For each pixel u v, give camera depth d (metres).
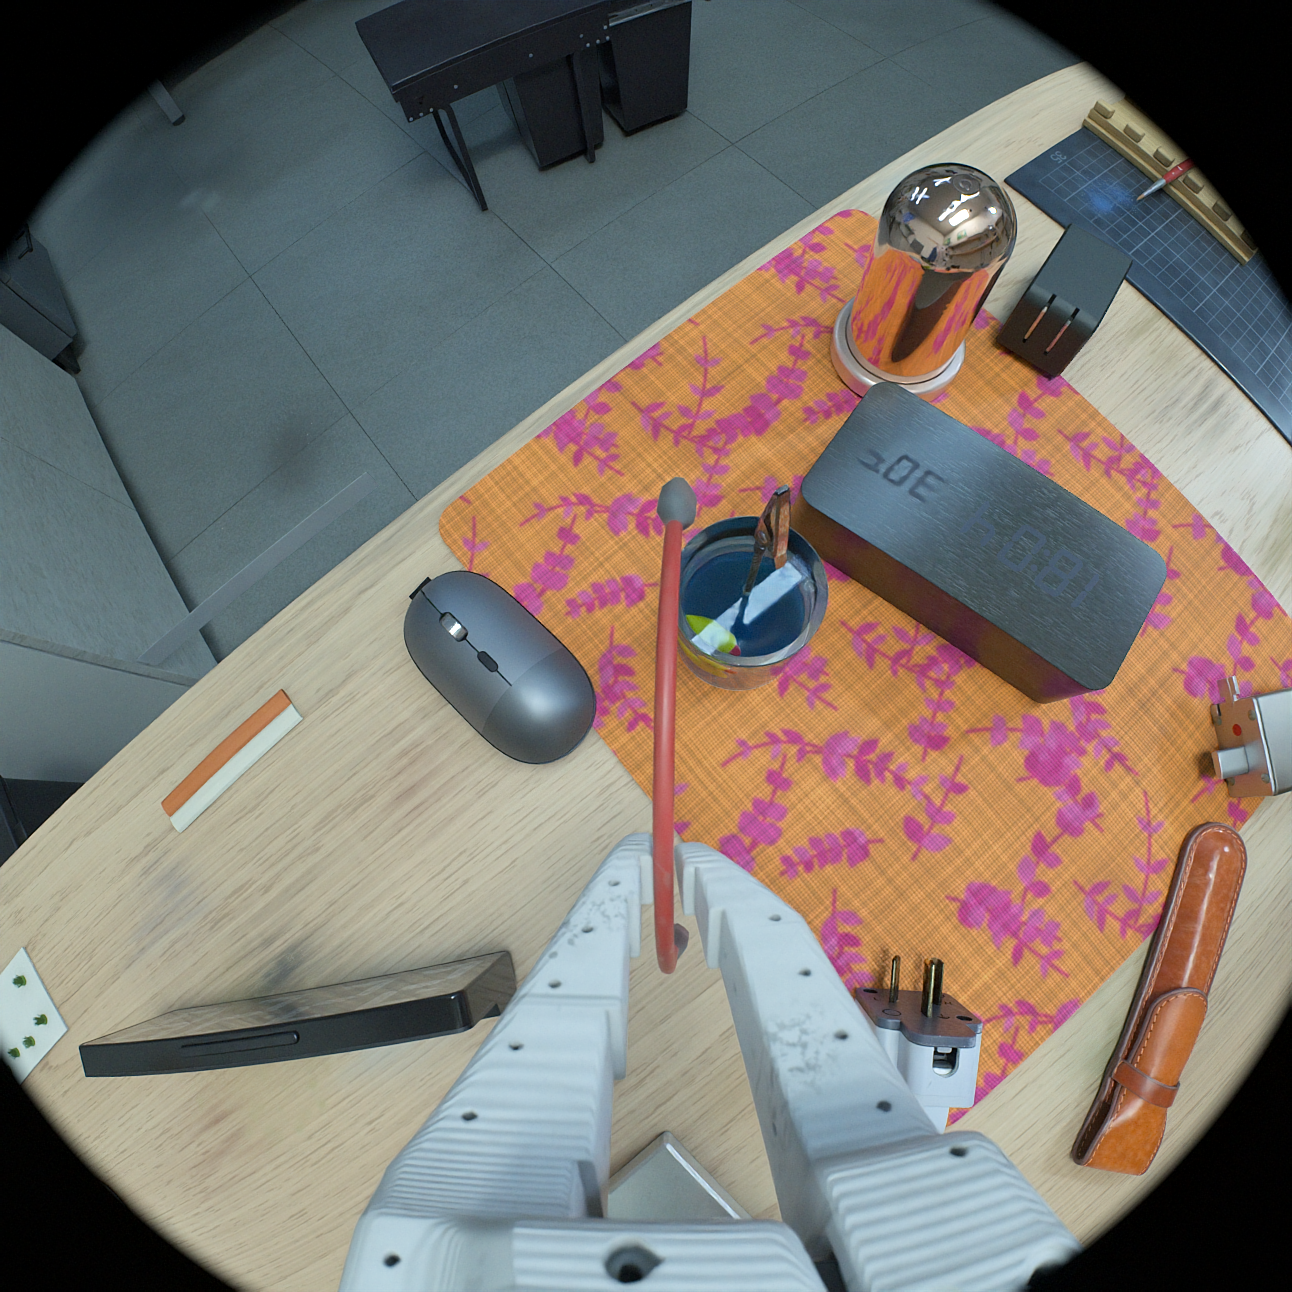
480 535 0.326
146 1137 0.280
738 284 0.342
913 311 0.260
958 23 1.340
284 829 0.307
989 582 0.255
